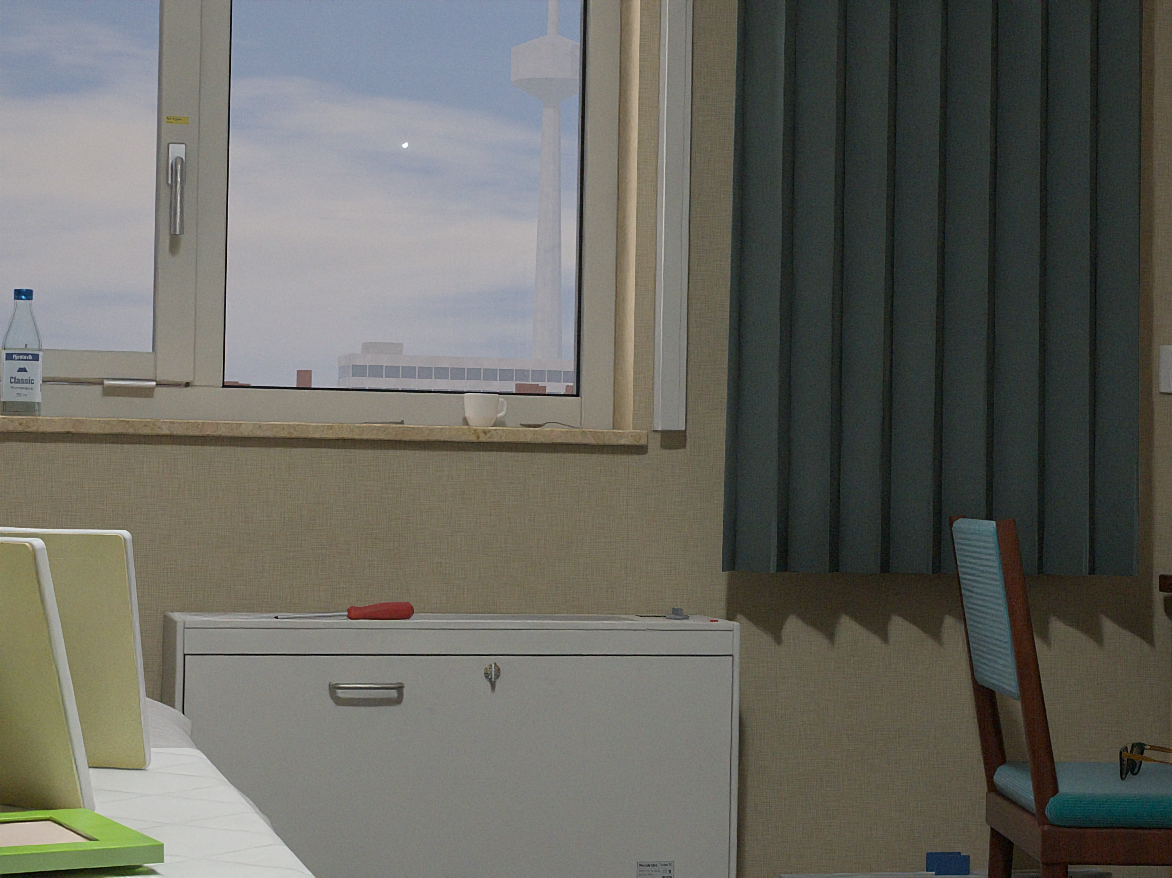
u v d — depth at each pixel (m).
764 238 4.133
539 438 4.157
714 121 4.260
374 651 3.894
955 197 4.237
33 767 1.887
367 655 3.988
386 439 4.100
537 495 4.184
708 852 4.012
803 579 4.289
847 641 4.306
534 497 4.182
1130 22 4.275
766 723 4.272
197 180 4.157
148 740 2.159
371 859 3.887
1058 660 4.395
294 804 3.861
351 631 3.886
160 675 4.039
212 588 4.059
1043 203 4.262
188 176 4.153
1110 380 4.287
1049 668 4.391
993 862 4.059
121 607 2.127
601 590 4.207
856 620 4.310
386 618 3.915
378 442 4.123
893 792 4.323
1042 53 4.236
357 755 3.884
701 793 4.010
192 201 4.154
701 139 4.254
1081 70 4.251
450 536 4.149
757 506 4.129
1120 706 4.421
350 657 3.882
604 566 4.209
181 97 4.151
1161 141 4.449
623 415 4.278
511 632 3.944
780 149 4.113
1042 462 4.270
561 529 4.192
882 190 4.153
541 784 3.950
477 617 4.056
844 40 4.193
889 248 4.192
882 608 4.321
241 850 1.718
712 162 4.258
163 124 4.144
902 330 4.213
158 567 4.039
